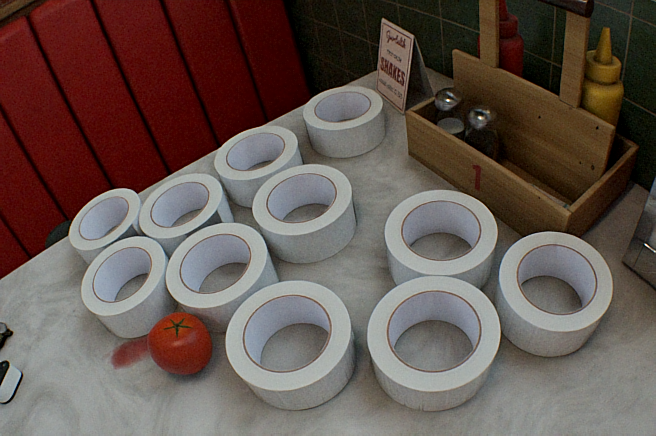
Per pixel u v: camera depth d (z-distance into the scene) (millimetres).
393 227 457
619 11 394
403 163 597
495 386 364
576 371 352
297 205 572
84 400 422
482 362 336
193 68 1034
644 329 358
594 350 361
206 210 530
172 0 923
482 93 529
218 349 448
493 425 339
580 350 365
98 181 1030
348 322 389
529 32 535
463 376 332
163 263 480
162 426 392
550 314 350
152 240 510
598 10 419
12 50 775
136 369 444
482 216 444
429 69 763
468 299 381
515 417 339
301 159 603
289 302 428
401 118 670
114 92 955
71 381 442
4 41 755
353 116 687
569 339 344
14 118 845
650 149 450
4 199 907
